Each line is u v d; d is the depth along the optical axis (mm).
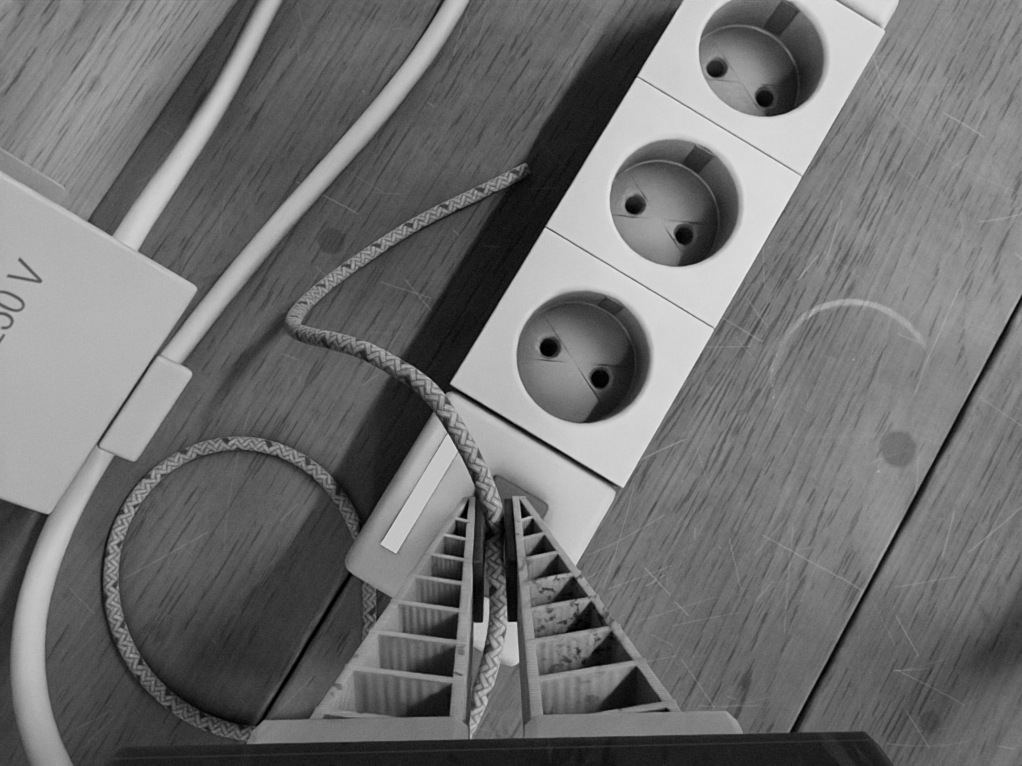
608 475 200
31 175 171
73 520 213
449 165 256
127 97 230
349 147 247
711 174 220
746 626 249
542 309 219
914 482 256
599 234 206
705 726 84
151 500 242
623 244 206
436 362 250
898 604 252
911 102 267
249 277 245
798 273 259
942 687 250
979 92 268
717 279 206
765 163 210
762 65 231
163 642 238
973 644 252
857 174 263
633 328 214
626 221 224
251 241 243
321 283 231
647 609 247
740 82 230
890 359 259
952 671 251
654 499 250
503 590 165
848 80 213
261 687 239
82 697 236
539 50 261
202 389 245
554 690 99
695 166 222
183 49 242
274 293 249
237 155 252
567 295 210
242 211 251
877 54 267
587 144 259
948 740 249
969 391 260
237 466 244
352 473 246
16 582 237
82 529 240
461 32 260
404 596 123
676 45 211
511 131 258
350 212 253
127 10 210
